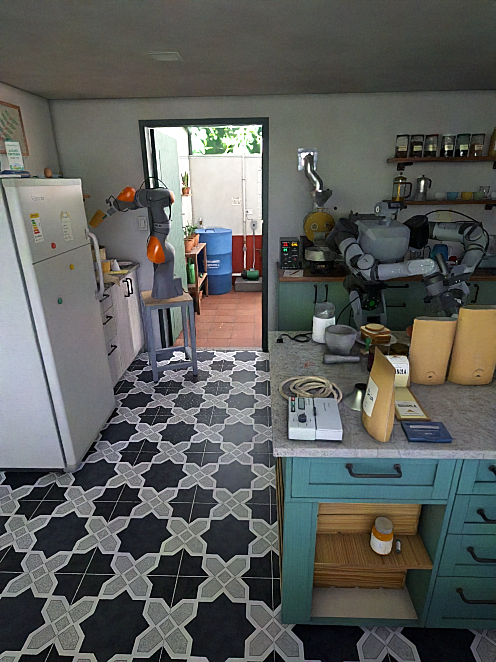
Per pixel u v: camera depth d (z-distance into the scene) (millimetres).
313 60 2192
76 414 2212
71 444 2158
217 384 3260
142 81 2593
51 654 1409
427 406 1263
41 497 2115
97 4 1463
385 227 1945
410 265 1667
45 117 3084
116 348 3105
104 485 2192
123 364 3262
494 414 1216
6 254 1772
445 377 1445
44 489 2170
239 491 2135
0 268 1797
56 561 1755
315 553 1326
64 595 1610
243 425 2709
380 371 1085
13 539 1867
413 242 2050
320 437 1092
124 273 3167
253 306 5262
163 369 3266
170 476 2251
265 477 2233
